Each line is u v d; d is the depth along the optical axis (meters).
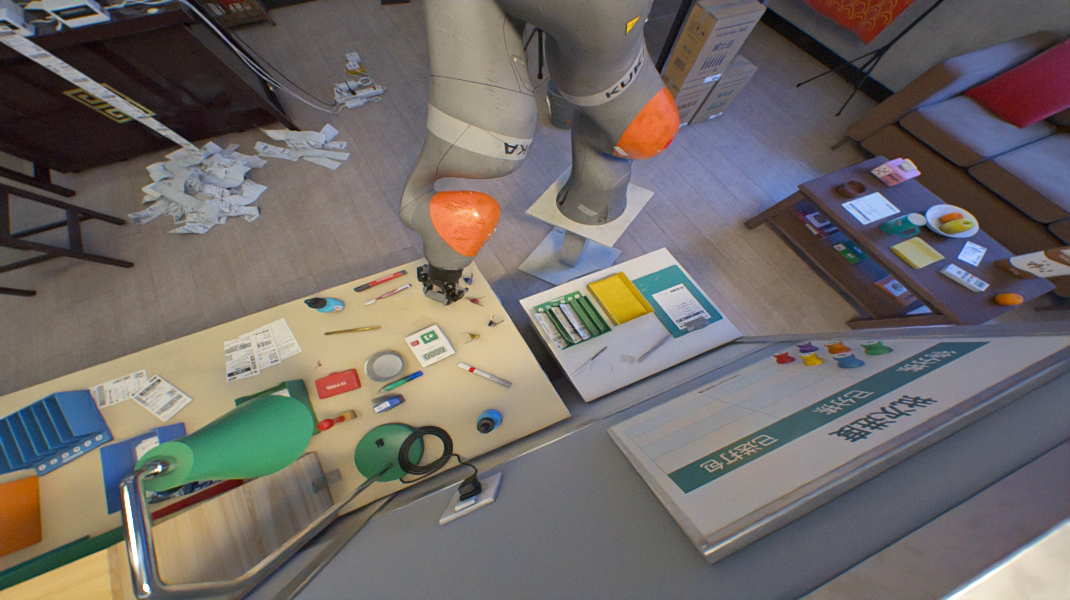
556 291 0.801
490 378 0.651
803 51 2.209
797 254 1.616
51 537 0.557
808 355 0.414
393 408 0.641
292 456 0.378
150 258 1.565
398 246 1.606
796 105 2.012
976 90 1.433
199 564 0.370
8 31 1.064
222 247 1.592
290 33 2.215
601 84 0.381
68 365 1.372
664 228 1.664
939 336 0.366
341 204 1.695
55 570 0.308
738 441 0.298
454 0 0.255
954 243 1.180
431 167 0.382
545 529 0.294
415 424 0.631
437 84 0.298
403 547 0.368
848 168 1.307
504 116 0.311
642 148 0.560
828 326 1.477
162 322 1.447
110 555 0.315
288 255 1.580
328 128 1.830
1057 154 1.334
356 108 1.956
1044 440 0.187
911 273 1.132
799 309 1.507
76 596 0.301
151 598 0.237
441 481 0.570
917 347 0.347
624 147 0.562
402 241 1.616
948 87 1.353
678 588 0.184
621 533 0.249
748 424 0.323
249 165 1.754
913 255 1.147
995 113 1.418
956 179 1.473
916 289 1.135
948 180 1.497
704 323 0.767
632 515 0.265
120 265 1.506
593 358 0.733
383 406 0.591
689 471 0.281
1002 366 0.257
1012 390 0.228
